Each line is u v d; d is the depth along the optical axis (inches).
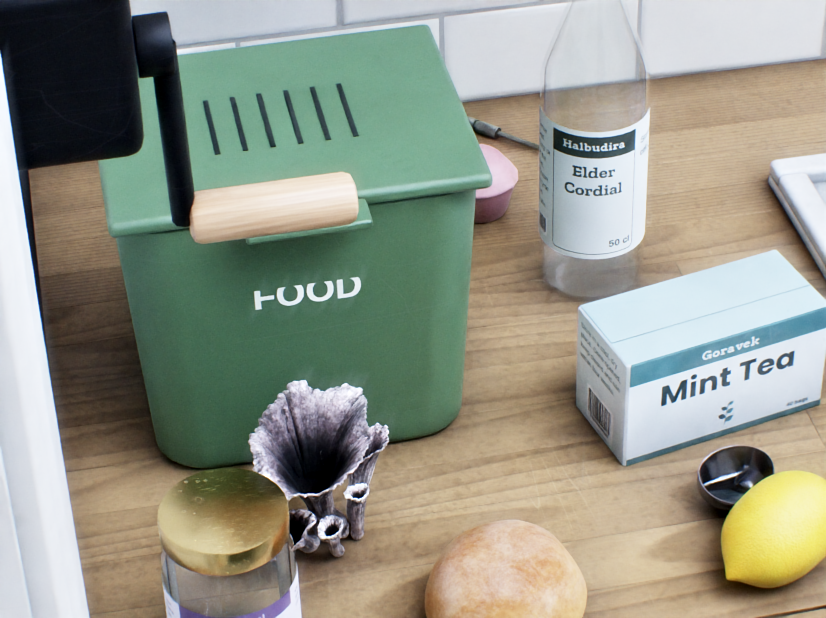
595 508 51.18
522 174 62.55
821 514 47.95
